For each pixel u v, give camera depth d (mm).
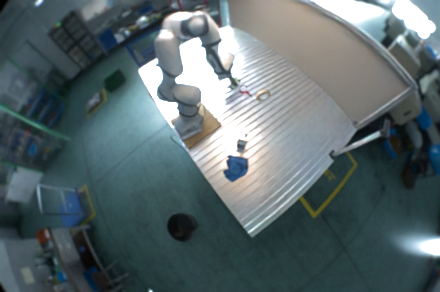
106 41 2395
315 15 629
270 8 853
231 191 848
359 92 753
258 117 986
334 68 823
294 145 915
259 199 826
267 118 981
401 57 691
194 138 942
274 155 914
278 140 930
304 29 790
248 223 795
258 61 1166
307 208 1542
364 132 1523
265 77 1097
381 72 511
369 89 663
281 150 921
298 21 773
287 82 1076
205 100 1057
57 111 2097
